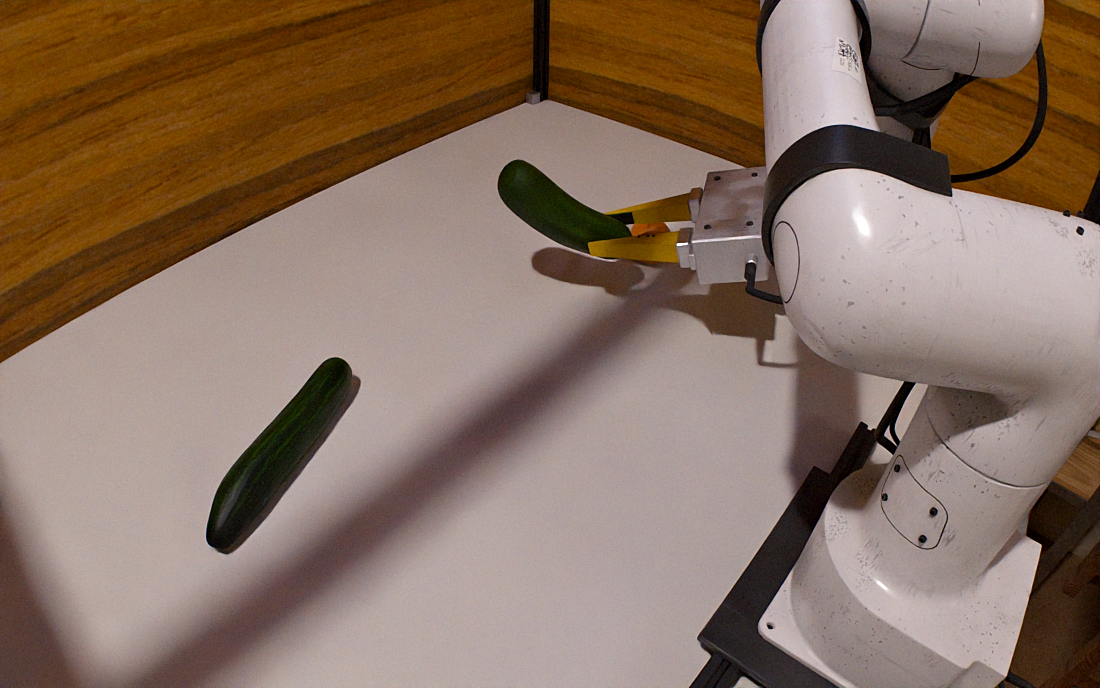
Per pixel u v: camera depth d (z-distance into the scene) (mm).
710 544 473
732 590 415
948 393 279
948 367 228
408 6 852
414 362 624
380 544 476
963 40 304
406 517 494
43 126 565
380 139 925
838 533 358
